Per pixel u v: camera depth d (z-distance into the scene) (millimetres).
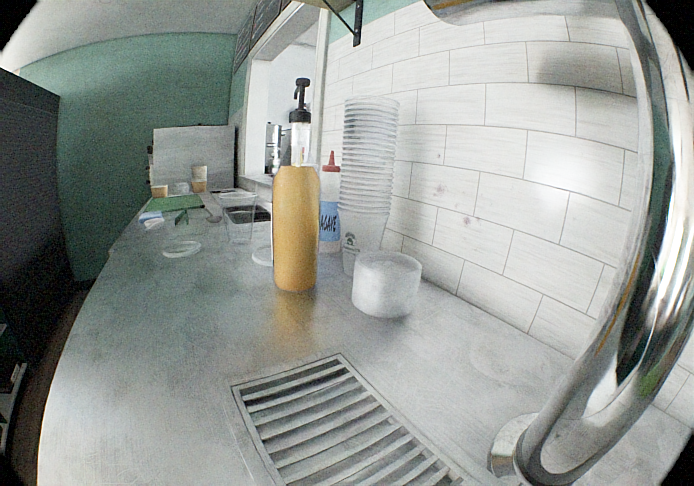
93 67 1155
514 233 338
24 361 626
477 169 374
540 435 120
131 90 1508
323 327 338
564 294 275
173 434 156
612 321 89
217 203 1190
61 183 1365
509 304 356
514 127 303
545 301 302
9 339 544
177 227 769
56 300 1235
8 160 540
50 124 1006
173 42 1528
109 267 425
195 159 1642
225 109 2095
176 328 294
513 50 257
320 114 735
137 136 1716
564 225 268
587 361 103
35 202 971
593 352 99
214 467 138
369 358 286
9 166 565
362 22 512
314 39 2089
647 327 61
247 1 1261
